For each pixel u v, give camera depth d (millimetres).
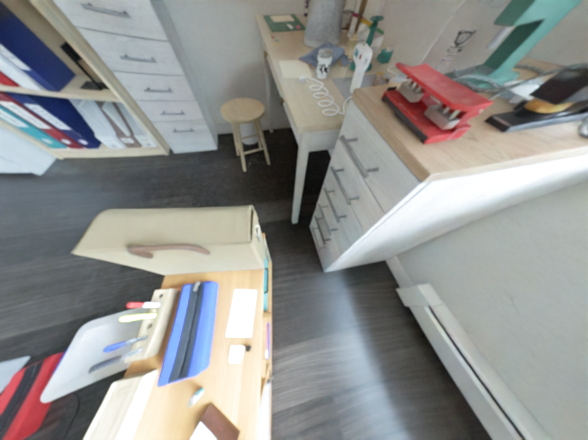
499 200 456
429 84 306
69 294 951
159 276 990
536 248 513
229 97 1508
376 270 1032
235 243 354
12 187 1305
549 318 529
